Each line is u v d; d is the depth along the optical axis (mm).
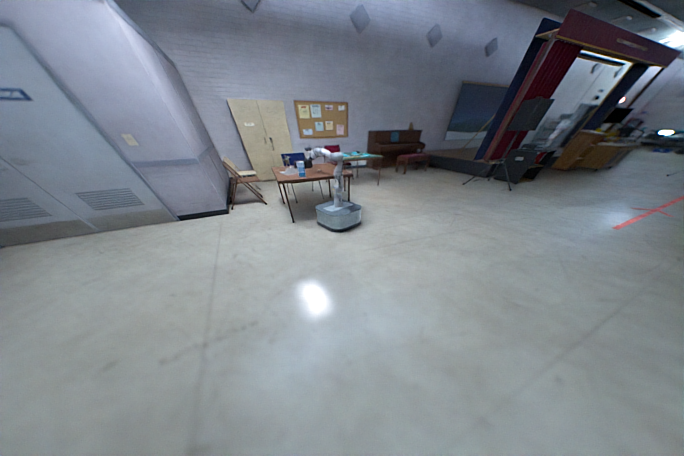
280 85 3514
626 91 4943
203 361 1010
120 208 2142
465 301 1338
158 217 2357
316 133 4309
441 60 4324
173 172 2112
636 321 1196
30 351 1060
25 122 1514
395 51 3863
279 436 765
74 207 1980
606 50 3348
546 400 859
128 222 2265
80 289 1458
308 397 874
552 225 2315
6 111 1448
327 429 782
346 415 819
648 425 787
